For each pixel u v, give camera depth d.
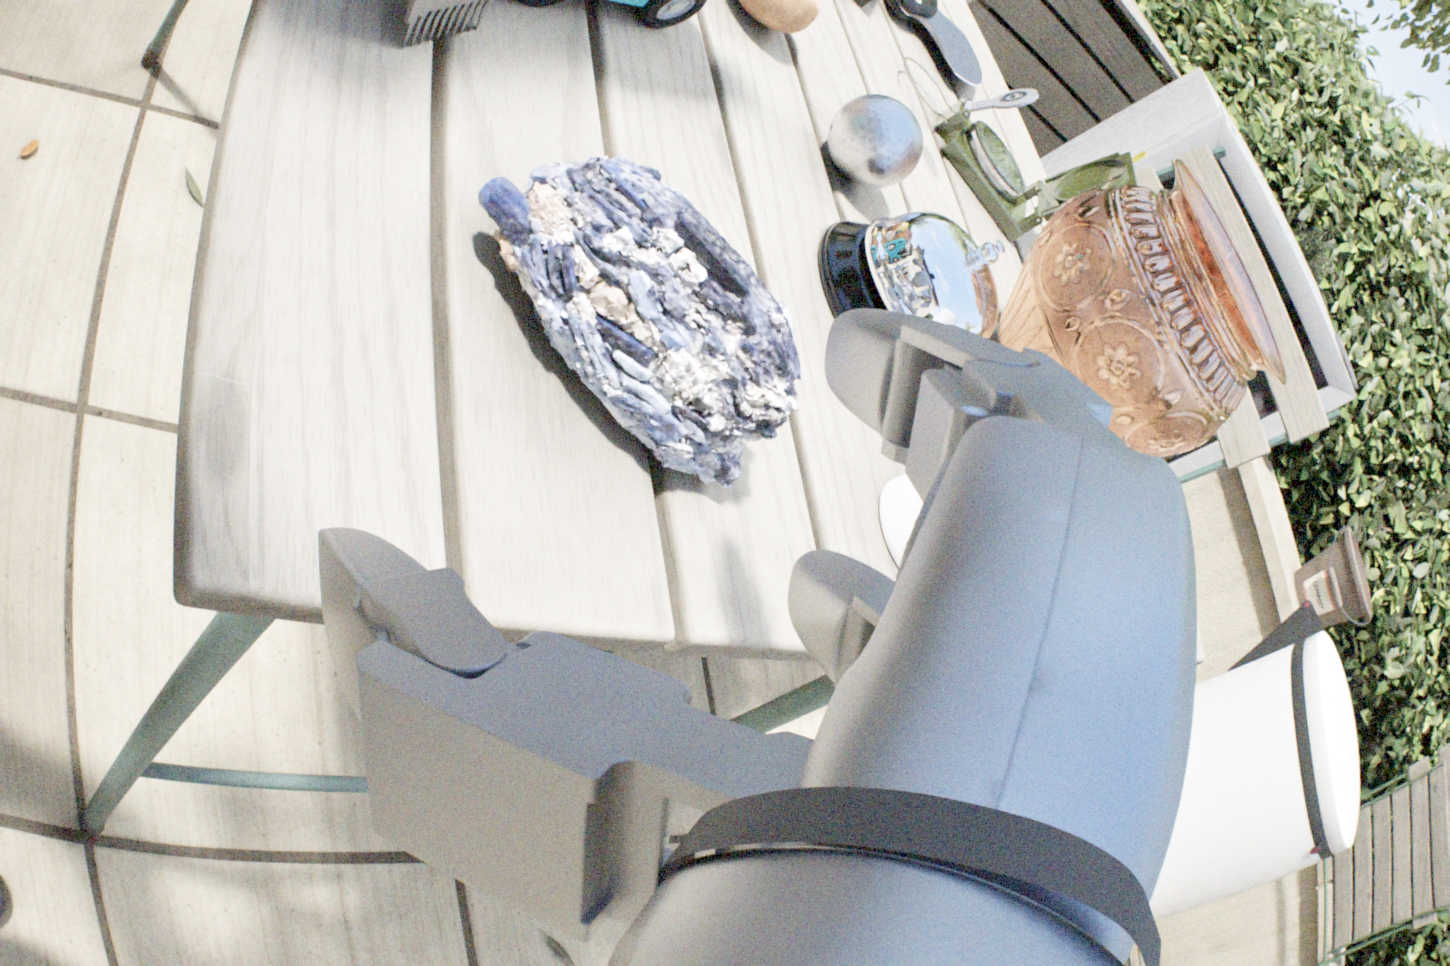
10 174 0.786
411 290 0.238
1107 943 0.075
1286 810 1.076
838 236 0.397
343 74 0.245
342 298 0.221
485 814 0.111
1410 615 2.001
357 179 0.237
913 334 0.189
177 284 0.944
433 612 0.128
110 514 0.806
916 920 0.064
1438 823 1.346
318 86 0.237
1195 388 0.404
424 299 0.240
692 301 0.252
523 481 0.242
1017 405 0.153
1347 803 1.061
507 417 0.246
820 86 0.470
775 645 0.288
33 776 0.640
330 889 0.833
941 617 0.098
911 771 0.085
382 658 0.116
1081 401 0.156
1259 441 1.039
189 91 1.021
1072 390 0.162
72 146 0.866
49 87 0.846
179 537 0.177
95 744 0.710
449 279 0.250
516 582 0.229
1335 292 2.212
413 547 0.212
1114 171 0.569
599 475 0.262
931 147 0.551
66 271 0.833
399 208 0.244
